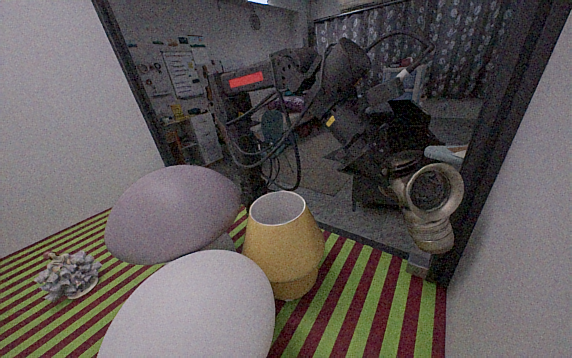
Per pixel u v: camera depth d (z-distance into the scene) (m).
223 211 0.367
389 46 3.995
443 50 3.555
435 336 0.366
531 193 0.199
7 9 0.586
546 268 0.154
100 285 0.534
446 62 3.597
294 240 0.354
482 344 0.223
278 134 2.450
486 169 0.305
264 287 0.285
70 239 0.714
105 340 0.229
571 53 0.189
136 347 0.203
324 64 0.303
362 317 0.405
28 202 0.688
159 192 0.335
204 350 0.204
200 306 0.227
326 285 0.471
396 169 0.301
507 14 2.987
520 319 0.169
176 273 0.263
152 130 0.915
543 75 0.233
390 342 0.365
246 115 0.444
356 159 0.324
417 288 0.444
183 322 0.214
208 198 0.358
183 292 0.237
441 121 4.090
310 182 2.494
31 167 0.678
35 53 0.640
